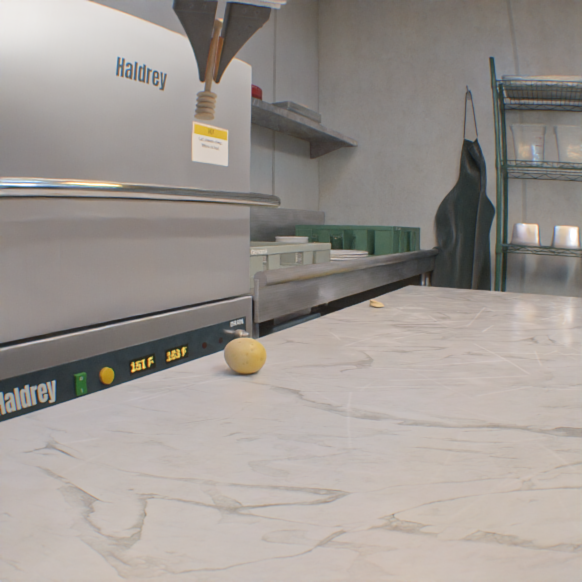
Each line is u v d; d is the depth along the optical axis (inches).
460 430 16.10
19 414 22.23
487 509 10.84
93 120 25.55
